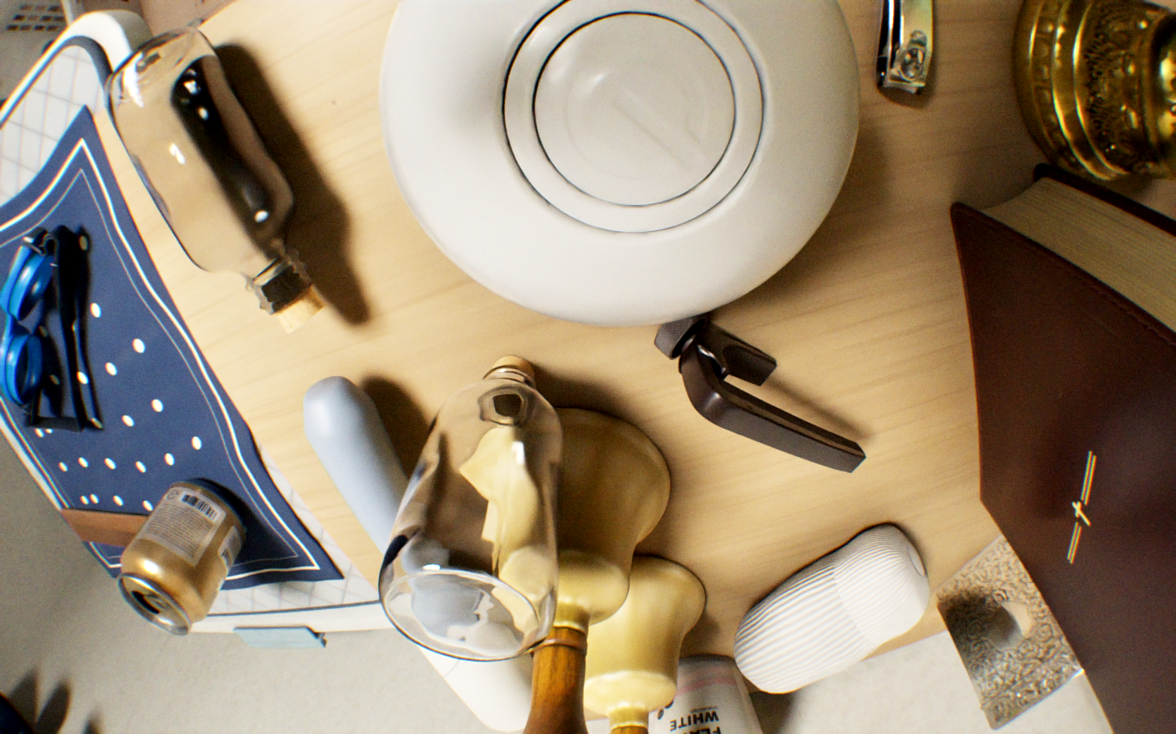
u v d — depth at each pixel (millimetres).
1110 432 106
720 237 81
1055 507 151
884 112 147
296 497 310
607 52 66
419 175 84
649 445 206
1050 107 126
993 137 148
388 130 87
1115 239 108
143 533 247
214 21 126
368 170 157
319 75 140
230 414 276
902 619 202
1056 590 161
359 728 383
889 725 275
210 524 279
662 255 82
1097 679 127
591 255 82
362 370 193
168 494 278
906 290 178
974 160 153
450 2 68
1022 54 127
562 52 66
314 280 175
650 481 206
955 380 198
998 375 173
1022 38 124
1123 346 92
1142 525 96
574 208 78
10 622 529
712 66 67
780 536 240
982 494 229
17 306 192
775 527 236
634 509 197
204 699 431
